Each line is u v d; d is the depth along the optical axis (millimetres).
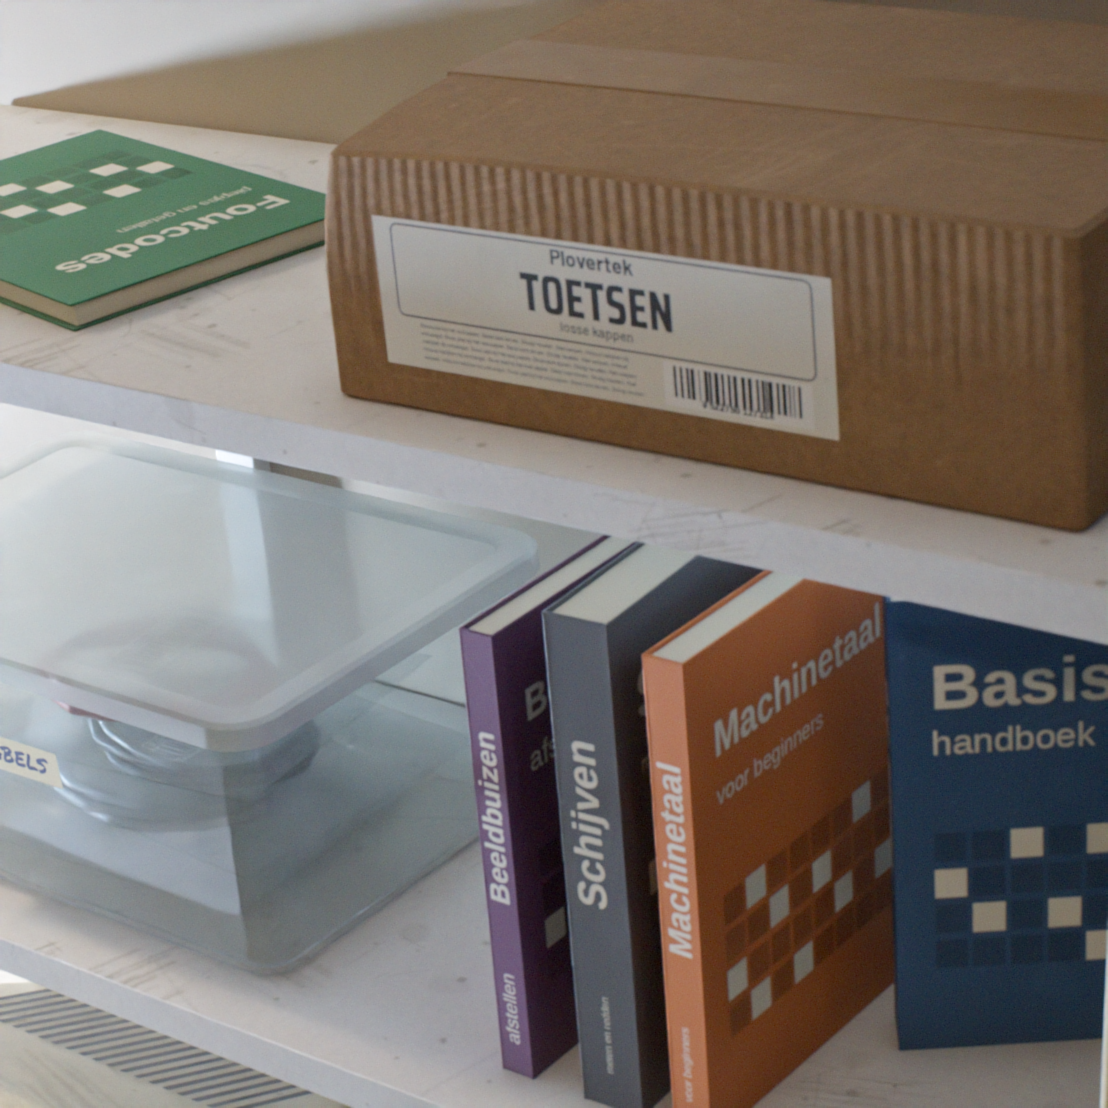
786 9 1141
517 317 1024
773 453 973
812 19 1122
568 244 997
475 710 1120
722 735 1068
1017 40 1063
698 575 1105
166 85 1465
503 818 1132
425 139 1050
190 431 1120
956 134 969
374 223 1051
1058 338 883
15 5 1517
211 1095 1388
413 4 1338
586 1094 1158
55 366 1166
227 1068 1438
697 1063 1110
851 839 1153
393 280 1055
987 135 964
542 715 1133
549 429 1034
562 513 1007
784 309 947
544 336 1019
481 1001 1235
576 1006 1143
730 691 1067
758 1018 1127
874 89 1025
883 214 909
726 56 1088
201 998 1266
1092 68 1019
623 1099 1145
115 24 1473
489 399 1047
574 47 1124
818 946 1150
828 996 1164
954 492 930
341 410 1083
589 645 1068
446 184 1023
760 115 1016
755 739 1086
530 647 1119
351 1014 1239
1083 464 896
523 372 1031
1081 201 891
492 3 1307
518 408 1040
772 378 961
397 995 1248
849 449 951
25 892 1369
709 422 986
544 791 1144
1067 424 893
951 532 919
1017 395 901
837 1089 1141
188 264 1224
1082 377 885
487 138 1040
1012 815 1109
